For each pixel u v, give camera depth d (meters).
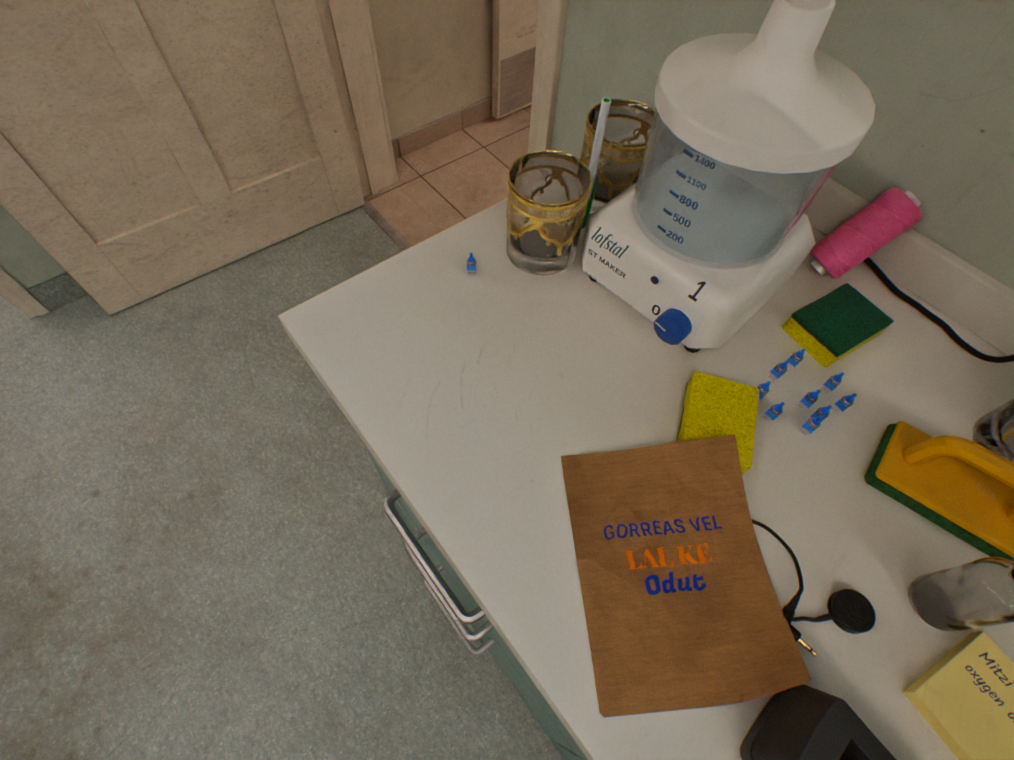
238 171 1.563
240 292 1.699
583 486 0.437
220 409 1.482
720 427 0.444
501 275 0.557
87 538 1.294
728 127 0.353
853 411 0.481
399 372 0.493
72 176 1.324
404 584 1.252
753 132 0.350
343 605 1.226
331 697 1.132
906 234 0.530
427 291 0.544
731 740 0.351
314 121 1.577
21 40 1.098
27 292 1.563
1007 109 0.433
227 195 1.582
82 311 1.649
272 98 1.473
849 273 0.568
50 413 1.466
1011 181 0.455
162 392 1.506
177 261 1.637
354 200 1.868
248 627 1.199
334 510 1.340
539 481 0.441
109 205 1.422
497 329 0.521
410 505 0.447
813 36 0.338
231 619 1.207
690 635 0.382
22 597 1.222
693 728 0.354
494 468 0.446
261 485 1.371
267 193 1.653
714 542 0.413
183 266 1.661
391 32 1.709
